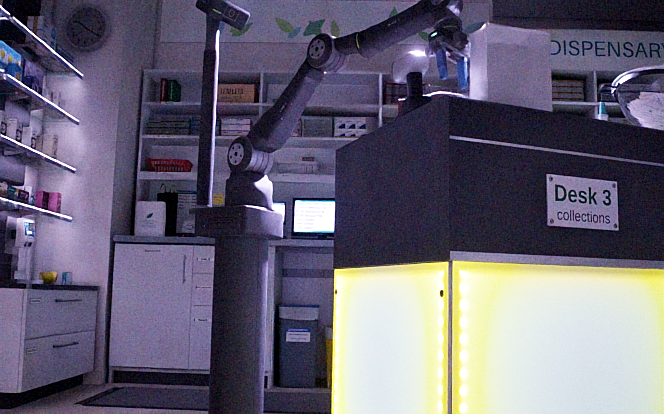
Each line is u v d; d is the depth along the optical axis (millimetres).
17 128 3399
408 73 1570
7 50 3373
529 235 1340
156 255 4075
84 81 4198
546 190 1368
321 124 4556
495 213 1315
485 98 1529
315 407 3346
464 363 1261
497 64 1533
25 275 3157
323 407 3351
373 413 1529
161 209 4273
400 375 1420
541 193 1364
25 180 3954
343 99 4811
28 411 3004
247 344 1955
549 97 1568
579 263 1378
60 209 3947
